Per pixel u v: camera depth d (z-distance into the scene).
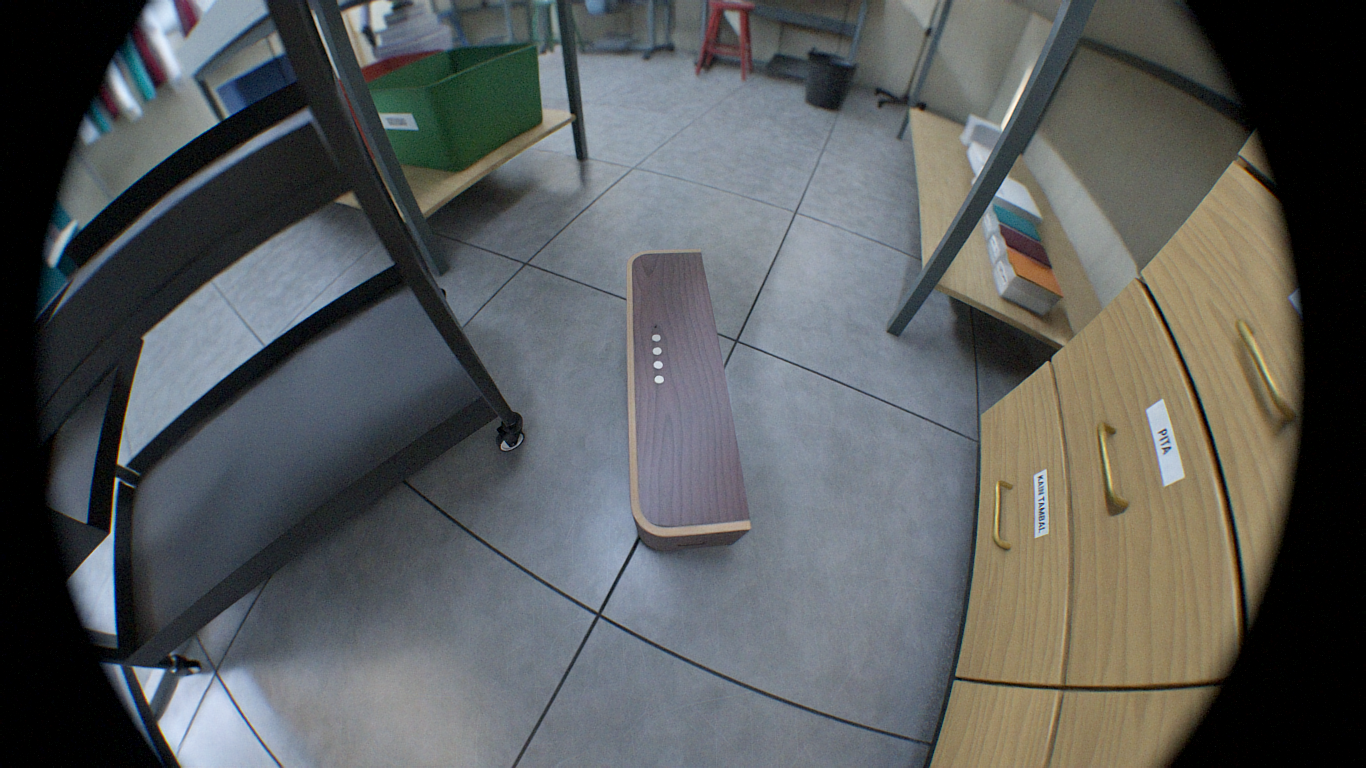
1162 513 0.201
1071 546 0.312
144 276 0.142
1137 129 0.603
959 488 0.636
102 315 0.122
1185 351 0.216
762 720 0.437
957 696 0.358
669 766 0.399
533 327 0.839
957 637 0.483
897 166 1.418
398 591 0.515
